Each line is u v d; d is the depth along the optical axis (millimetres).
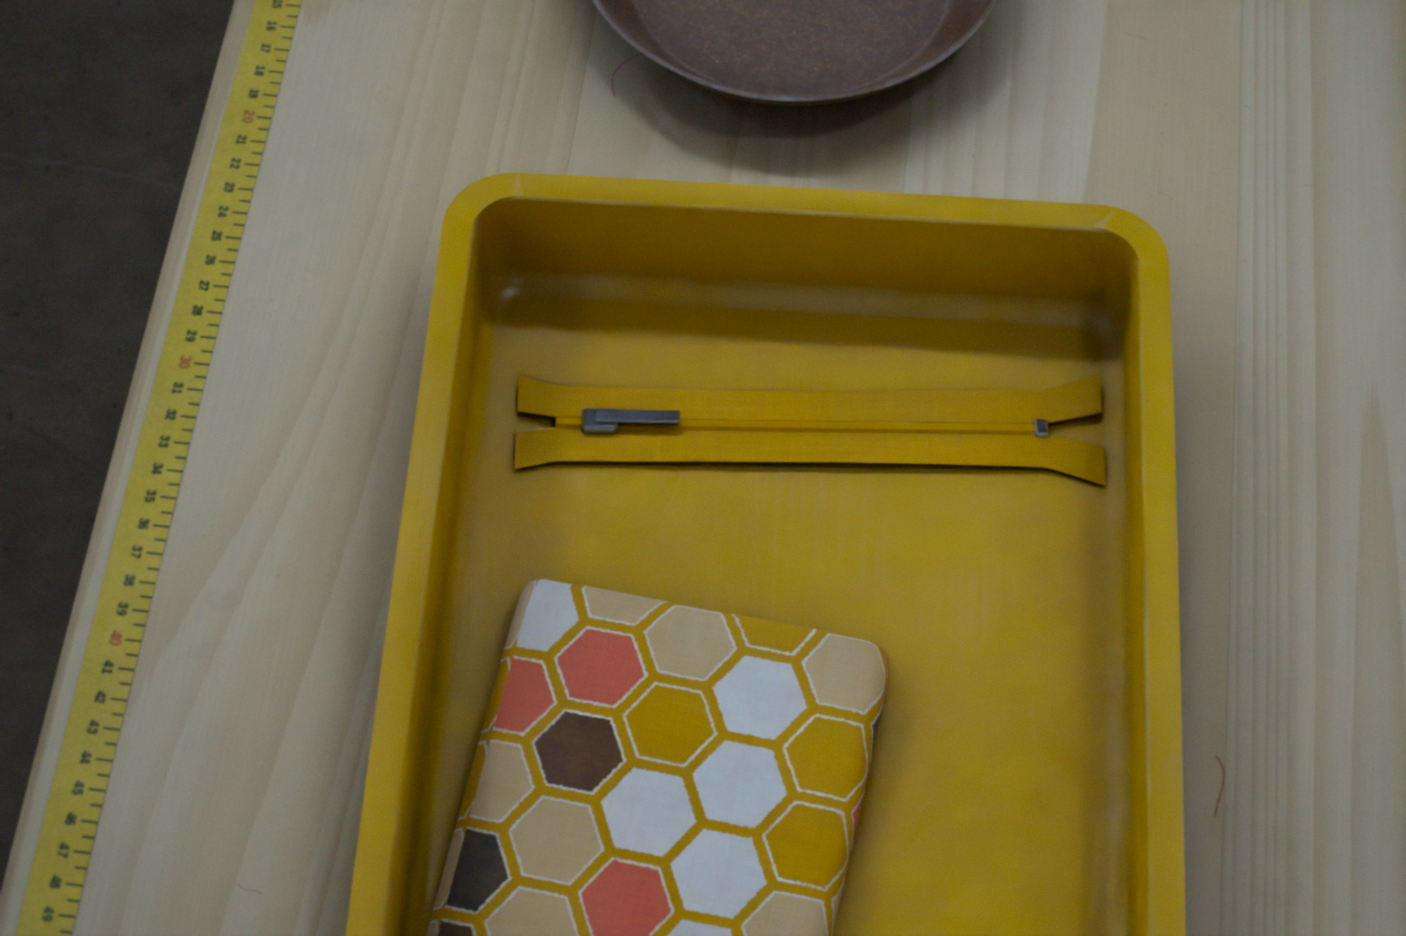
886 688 899
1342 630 916
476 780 865
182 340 969
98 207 2015
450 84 1029
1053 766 885
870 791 880
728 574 920
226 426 951
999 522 931
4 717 1804
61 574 1859
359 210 999
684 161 1012
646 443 942
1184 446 952
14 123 2054
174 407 955
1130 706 887
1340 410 961
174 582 920
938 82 1032
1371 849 876
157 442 947
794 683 882
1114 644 907
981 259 957
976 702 897
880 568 922
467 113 1022
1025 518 932
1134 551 900
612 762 868
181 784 883
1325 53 1042
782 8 1044
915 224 944
